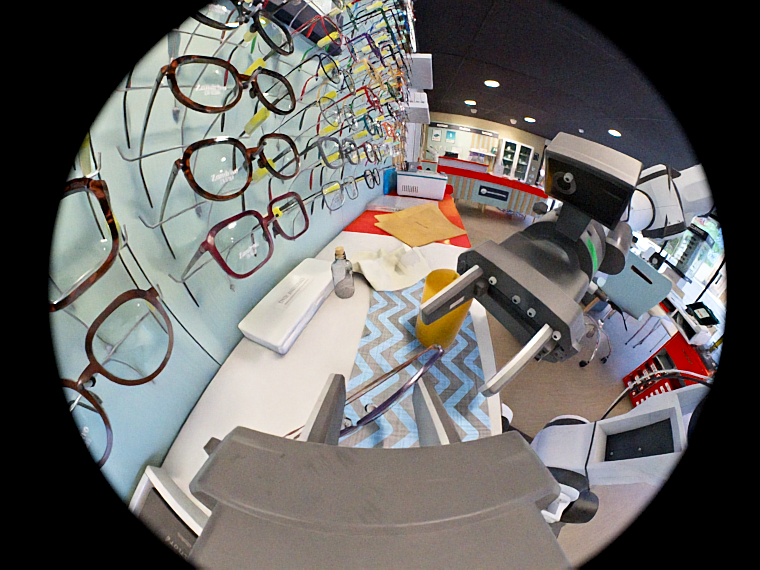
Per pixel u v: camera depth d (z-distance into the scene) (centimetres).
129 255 8.6
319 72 20.1
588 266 10.9
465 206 412.1
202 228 17.3
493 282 13.3
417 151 323.8
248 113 16.9
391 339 29.0
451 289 13.8
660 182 9.0
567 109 144.0
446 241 58.5
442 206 94.9
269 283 33.3
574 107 127.6
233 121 15.4
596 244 10.8
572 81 78.3
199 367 18.6
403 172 97.0
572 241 11.5
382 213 78.2
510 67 108.1
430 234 59.9
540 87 123.6
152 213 10.2
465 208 395.6
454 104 305.5
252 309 28.5
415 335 29.8
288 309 29.0
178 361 15.2
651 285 46.5
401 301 35.8
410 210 75.8
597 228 11.3
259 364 23.8
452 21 60.6
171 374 13.9
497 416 19.4
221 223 10.7
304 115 28.2
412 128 207.5
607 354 98.9
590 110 110.1
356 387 22.7
